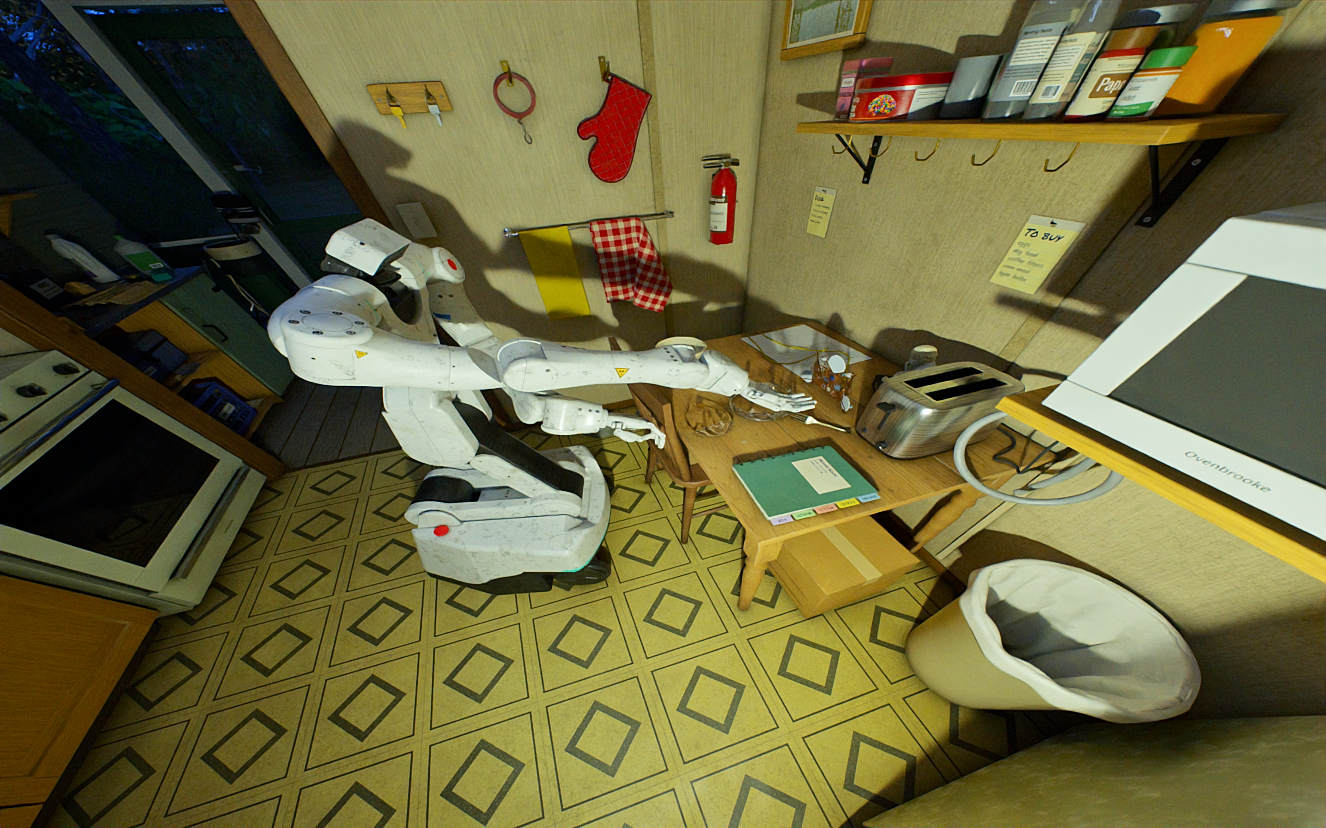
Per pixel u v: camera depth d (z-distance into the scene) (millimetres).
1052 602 951
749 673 1176
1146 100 493
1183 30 547
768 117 1331
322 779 1036
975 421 787
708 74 1232
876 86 765
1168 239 628
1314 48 470
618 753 1046
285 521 1729
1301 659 664
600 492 1379
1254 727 659
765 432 995
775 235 1527
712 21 1143
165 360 1954
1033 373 877
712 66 1220
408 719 1130
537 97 1159
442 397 879
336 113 1069
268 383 2390
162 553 1334
